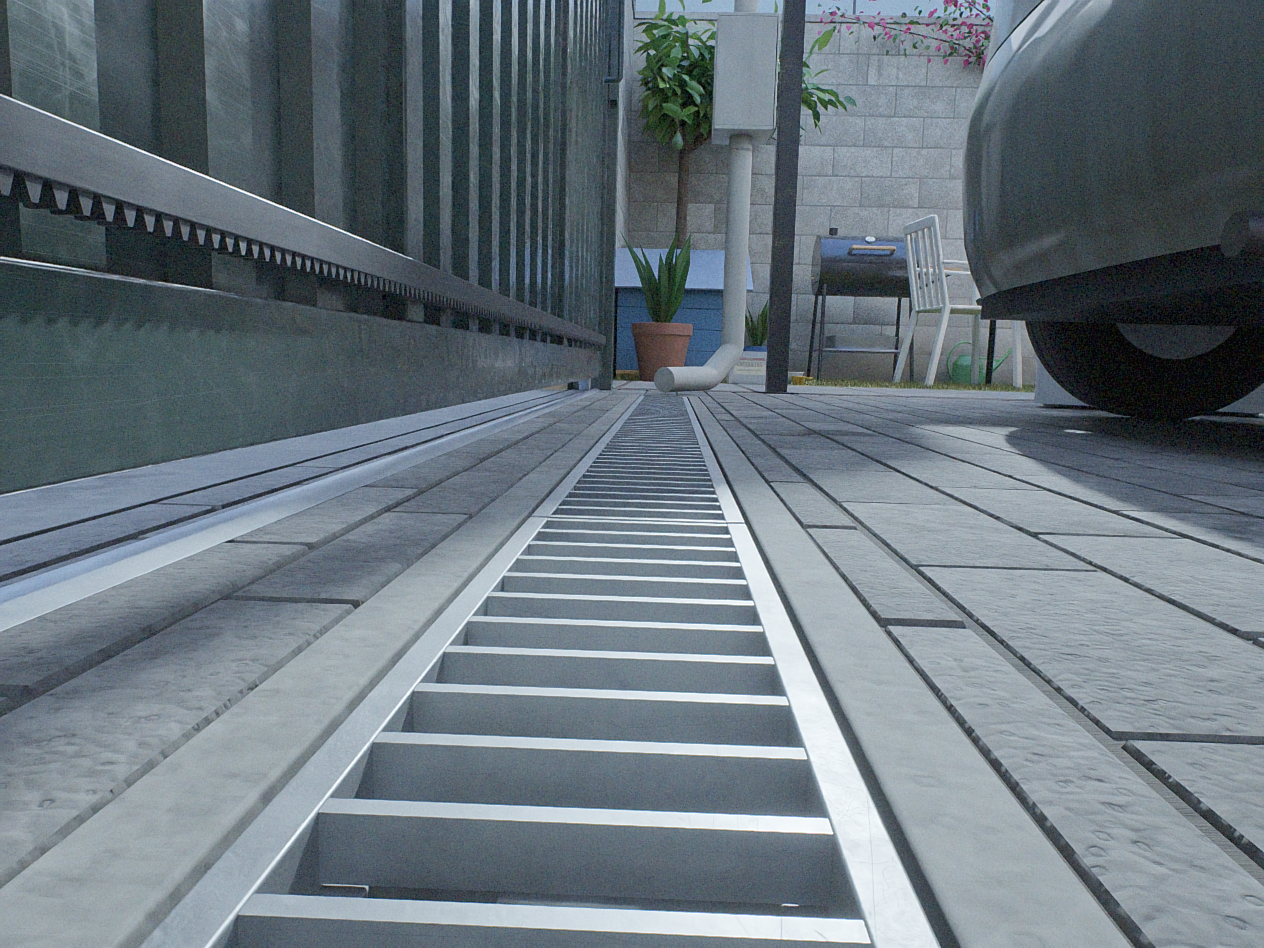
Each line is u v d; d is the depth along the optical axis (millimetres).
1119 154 1057
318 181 570
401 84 703
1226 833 191
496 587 378
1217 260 995
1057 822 190
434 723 257
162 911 155
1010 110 1373
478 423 1288
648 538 496
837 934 151
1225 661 300
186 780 195
